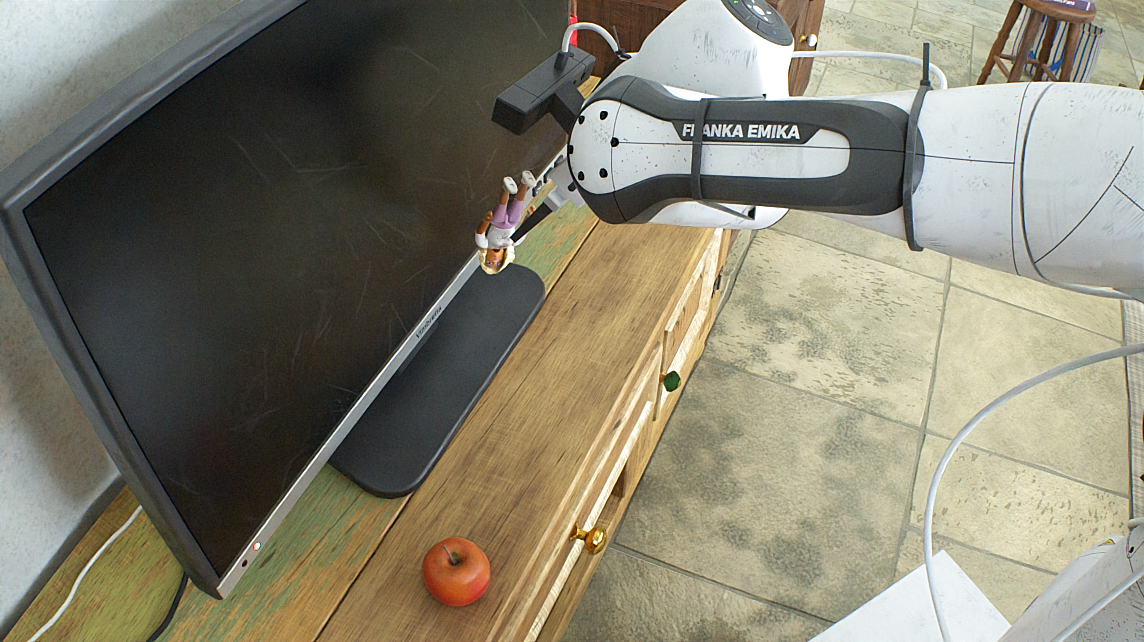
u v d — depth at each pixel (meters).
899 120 0.417
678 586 1.347
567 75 0.728
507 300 1.001
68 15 0.594
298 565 0.762
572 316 1.008
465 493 0.829
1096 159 0.356
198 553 0.619
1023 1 2.202
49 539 0.739
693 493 1.476
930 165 0.415
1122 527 1.419
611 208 0.553
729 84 0.598
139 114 0.442
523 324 0.975
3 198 0.369
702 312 1.466
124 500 0.796
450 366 0.925
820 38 2.764
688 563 1.377
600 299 1.030
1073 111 0.371
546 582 0.880
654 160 0.518
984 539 1.410
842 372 1.688
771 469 1.516
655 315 1.014
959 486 1.492
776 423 1.592
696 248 1.104
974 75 2.666
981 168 0.403
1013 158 0.390
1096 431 1.587
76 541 0.780
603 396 0.924
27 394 0.675
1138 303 1.868
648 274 1.065
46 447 0.713
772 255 1.937
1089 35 2.449
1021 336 1.778
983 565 1.373
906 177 0.412
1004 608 1.311
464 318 0.978
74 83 0.628
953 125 0.411
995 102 0.406
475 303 0.996
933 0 3.114
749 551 1.395
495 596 0.752
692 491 1.479
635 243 1.106
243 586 0.741
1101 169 0.354
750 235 1.988
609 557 1.382
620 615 1.308
